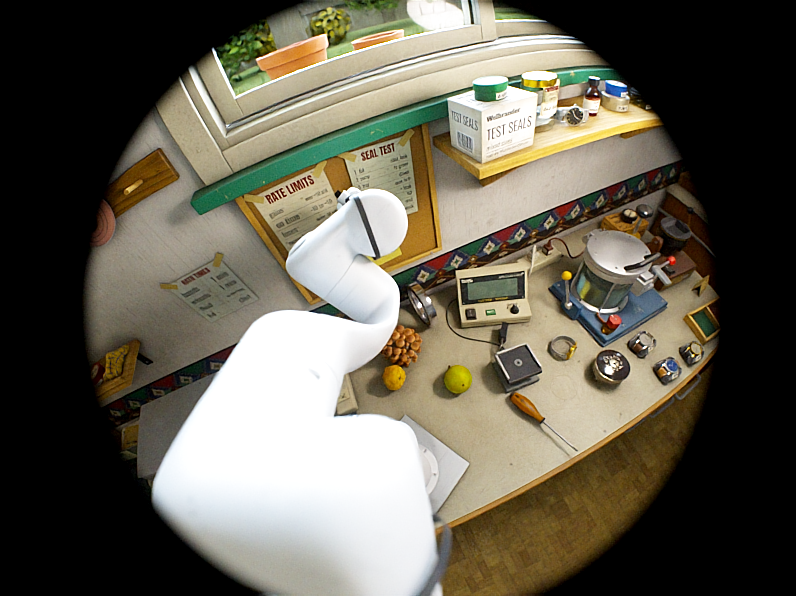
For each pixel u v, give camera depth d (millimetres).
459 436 650
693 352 593
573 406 633
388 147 528
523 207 793
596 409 616
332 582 80
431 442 644
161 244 500
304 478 97
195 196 444
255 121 442
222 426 127
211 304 641
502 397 683
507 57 469
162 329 636
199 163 424
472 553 1122
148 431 483
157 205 448
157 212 456
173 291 577
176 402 513
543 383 682
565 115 473
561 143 456
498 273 770
